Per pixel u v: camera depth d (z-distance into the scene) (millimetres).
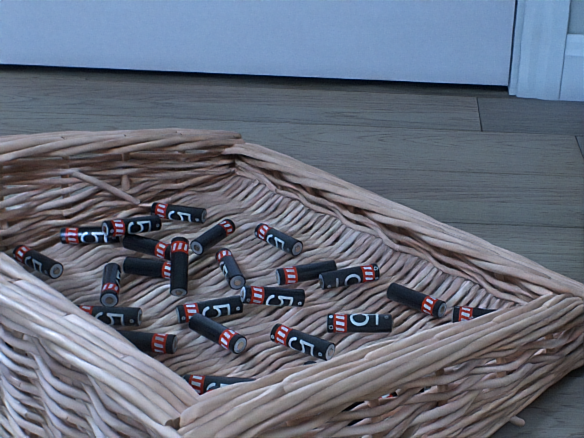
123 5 1260
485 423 633
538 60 1282
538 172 1081
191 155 934
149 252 826
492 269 759
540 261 897
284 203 934
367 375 519
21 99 1214
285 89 1292
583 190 1043
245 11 1263
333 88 1304
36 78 1287
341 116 1210
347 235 882
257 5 1259
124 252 849
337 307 787
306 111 1221
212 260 840
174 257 780
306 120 1193
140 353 492
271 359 713
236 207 939
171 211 887
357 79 1342
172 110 1203
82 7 1261
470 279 808
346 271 796
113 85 1276
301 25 1271
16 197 820
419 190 1025
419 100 1276
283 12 1263
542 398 710
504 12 1262
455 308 752
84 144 837
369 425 541
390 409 549
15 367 557
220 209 925
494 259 761
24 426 576
